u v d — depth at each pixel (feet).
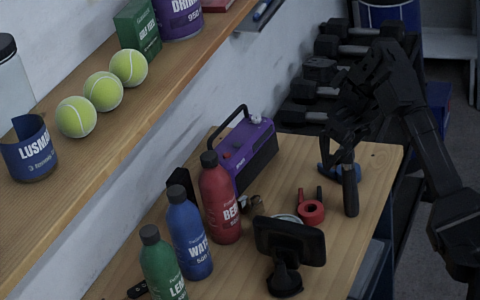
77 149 3.593
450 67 11.303
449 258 2.907
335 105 3.593
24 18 3.987
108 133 3.658
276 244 4.209
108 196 4.831
